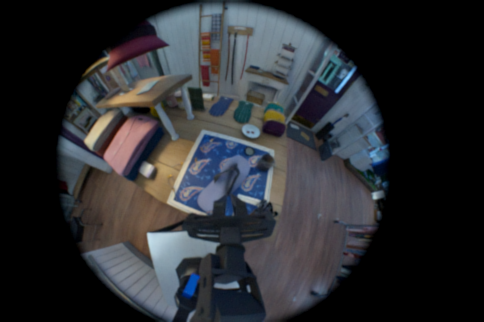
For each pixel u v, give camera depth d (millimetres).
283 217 994
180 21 518
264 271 723
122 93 283
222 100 575
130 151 302
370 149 742
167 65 1320
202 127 487
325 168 1292
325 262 644
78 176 890
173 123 502
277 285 614
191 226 130
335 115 1074
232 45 869
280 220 981
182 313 90
